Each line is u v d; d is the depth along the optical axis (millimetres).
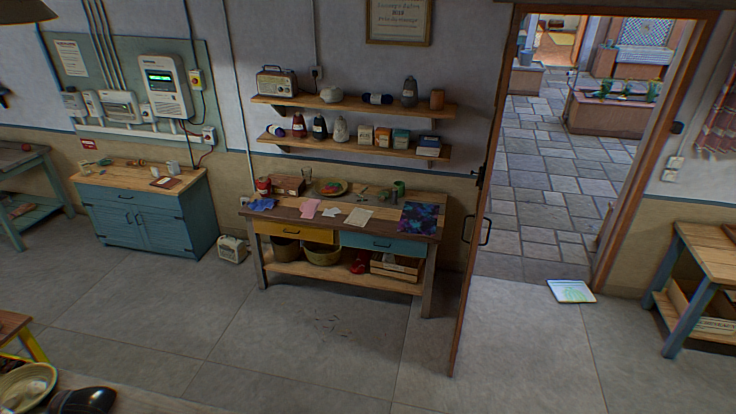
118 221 3573
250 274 3517
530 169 5170
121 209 3493
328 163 3265
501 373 2723
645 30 8327
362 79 2842
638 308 3211
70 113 3472
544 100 7431
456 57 2626
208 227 3732
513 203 4495
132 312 3152
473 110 2781
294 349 2874
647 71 8408
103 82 3318
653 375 2714
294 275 3510
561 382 2669
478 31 2518
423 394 2594
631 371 2739
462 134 2888
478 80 2670
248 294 3321
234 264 3625
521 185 4829
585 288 3368
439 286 3407
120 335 2968
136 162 3571
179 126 3378
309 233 2902
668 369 2753
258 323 3068
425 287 2945
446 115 2595
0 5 1591
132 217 3501
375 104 2761
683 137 2573
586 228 4109
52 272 3528
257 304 3228
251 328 3028
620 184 4860
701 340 2955
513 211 4361
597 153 5573
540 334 2995
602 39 8706
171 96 3107
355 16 2633
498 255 3747
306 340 2940
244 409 2504
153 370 2729
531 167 5216
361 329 3025
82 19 3084
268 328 3029
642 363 2791
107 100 3336
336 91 2762
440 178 3111
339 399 2561
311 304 3231
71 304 3219
